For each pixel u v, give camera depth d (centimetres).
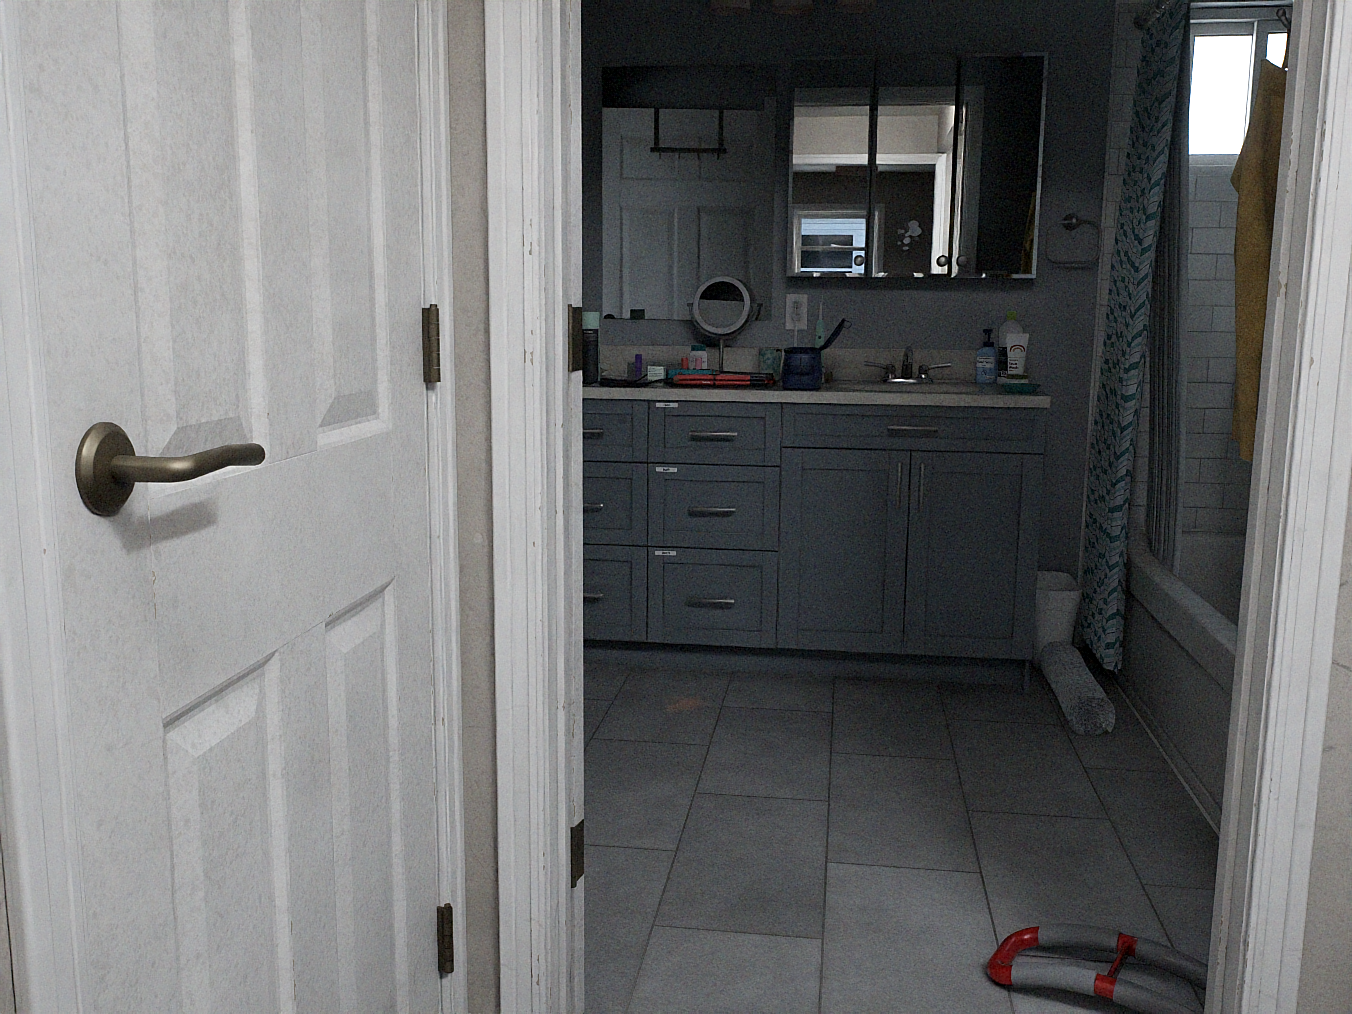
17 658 74.1
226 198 100.7
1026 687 355.4
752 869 244.2
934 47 379.8
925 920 224.8
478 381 160.1
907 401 343.4
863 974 206.6
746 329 402.1
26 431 75.0
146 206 90.0
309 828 120.1
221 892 103.6
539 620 163.2
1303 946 157.1
